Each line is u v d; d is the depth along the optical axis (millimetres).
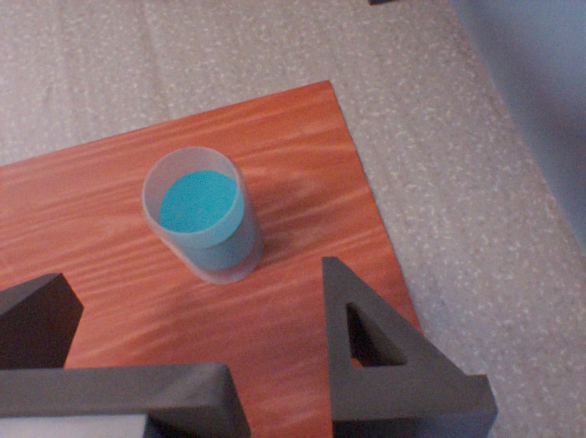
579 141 101
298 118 189
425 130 185
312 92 193
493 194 174
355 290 115
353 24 207
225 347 158
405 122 187
